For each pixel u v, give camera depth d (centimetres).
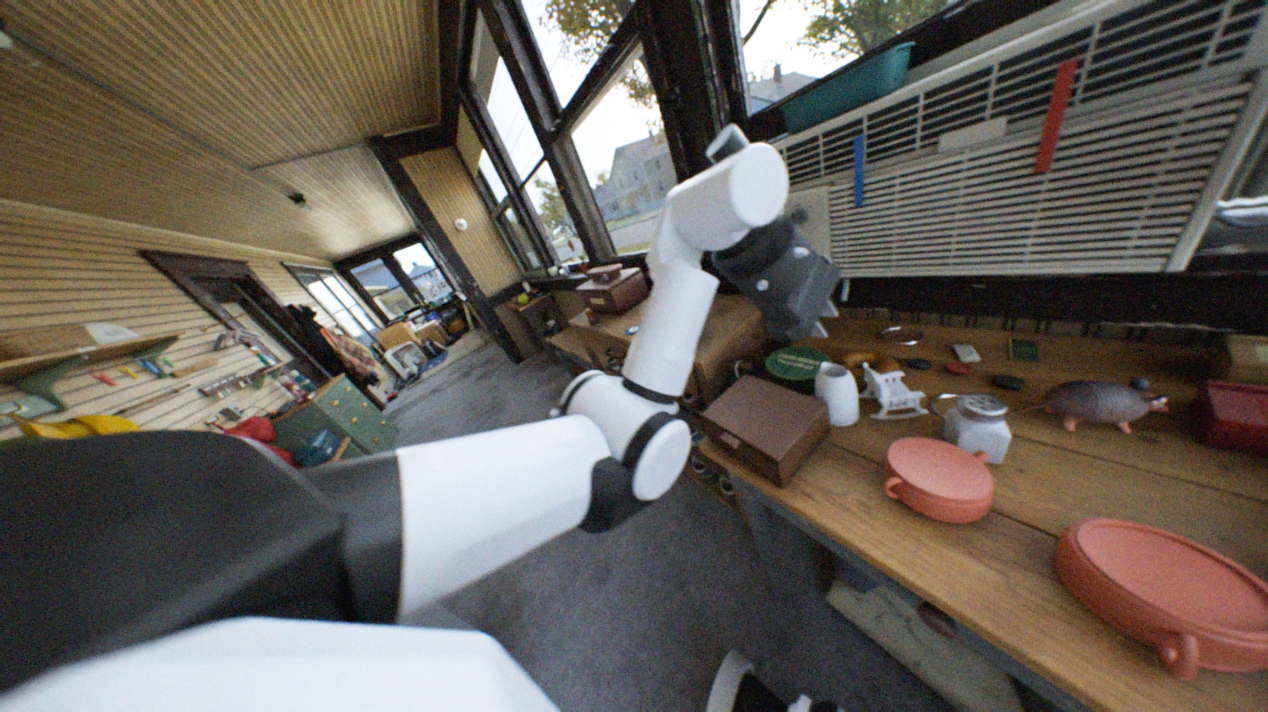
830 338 71.1
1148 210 31.9
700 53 69.6
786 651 76.6
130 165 170.6
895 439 45.3
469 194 294.3
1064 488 33.6
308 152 229.9
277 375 256.9
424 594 13.6
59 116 130.1
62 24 102.8
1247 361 33.3
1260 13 24.8
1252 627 20.5
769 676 74.1
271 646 5.3
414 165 265.9
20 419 115.6
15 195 157.6
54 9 98.6
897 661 68.7
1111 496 31.7
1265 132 33.2
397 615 13.0
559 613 104.7
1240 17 25.2
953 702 59.3
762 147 22.2
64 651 6.3
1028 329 52.3
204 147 181.2
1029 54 33.5
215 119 165.4
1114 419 34.6
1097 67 31.0
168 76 133.6
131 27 111.7
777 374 60.8
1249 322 36.2
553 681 89.4
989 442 36.7
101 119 139.3
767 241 27.0
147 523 8.8
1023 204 38.8
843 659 71.9
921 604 34.5
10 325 131.1
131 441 10.9
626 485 21.2
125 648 6.8
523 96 138.8
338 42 154.4
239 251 332.0
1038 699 53.1
